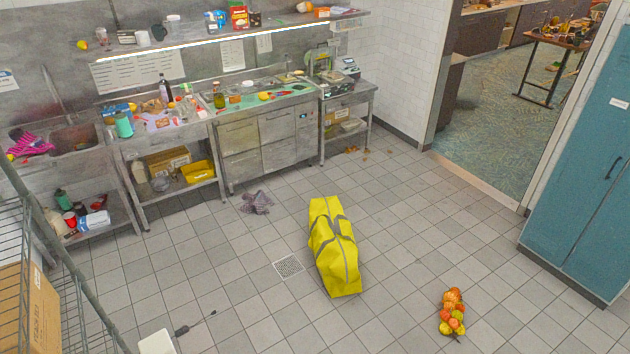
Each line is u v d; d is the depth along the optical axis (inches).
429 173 146.95
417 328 92.33
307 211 128.34
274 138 128.70
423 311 96.28
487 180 143.18
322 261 100.04
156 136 103.19
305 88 128.00
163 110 113.91
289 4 127.49
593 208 88.07
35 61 96.11
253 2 120.20
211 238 117.69
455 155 157.78
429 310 96.51
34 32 92.87
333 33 143.04
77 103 106.87
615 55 74.25
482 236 118.51
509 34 270.84
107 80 107.79
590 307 96.97
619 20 85.78
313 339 89.96
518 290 101.52
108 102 110.81
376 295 100.33
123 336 90.33
